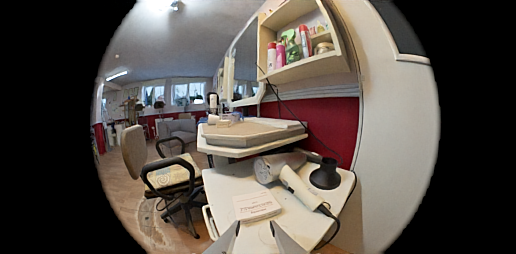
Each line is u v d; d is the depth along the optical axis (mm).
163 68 1693
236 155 291
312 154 395
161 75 2022
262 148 341
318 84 456
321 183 239
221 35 1275
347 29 227
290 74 466
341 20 227
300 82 545
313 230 112
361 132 281
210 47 1569
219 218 147
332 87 389
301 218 151
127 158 152
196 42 1269
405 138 108
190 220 380
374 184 193
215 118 533
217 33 1195
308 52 320
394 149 147
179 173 434
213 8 640
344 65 272
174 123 1707
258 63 574
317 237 92
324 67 335
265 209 167
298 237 104
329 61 277
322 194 212
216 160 393
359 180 256
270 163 270
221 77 1694
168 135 1207
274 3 564
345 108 360
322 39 331
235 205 174
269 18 472
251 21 719
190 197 591
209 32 1114
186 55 1581
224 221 142
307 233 109
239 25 1100
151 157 1197
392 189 111
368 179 223
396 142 142
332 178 236
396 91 132
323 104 449
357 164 276
